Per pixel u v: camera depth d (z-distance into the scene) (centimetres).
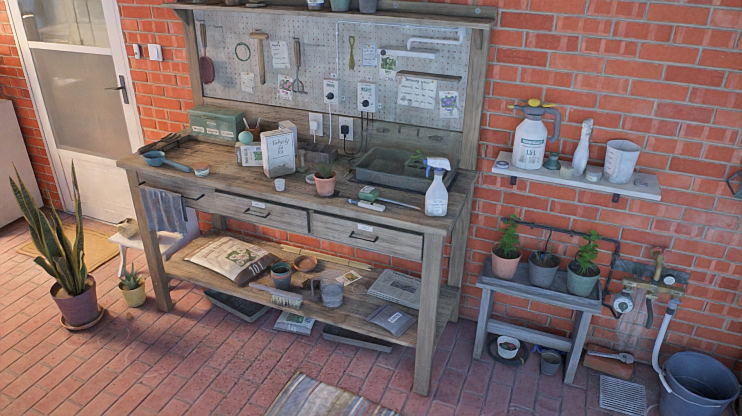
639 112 195.7
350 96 236.0
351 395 225.2
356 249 279.4
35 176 365.0
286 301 245.0
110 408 217.4
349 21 219.7
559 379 234.7
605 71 194.0
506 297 256.3
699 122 189.0
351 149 247.0
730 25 171.7
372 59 223.9
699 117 188.2
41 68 314.0
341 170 225.8
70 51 297.9
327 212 202.2
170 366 239.6
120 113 304.1
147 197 230.9
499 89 212.7
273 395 225.6
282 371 238.6
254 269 264.7
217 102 265.4
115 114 306.1
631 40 186.2
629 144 197.6
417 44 213.6
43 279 297.5
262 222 215.4
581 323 216.2
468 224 241.3
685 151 195.2
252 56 246.5
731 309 214.8
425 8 208.0
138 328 262.3
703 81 182.5
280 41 237.1
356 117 239.7
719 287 212.9
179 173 221.8
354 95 235.0
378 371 239.0
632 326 236.6
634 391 227.5
